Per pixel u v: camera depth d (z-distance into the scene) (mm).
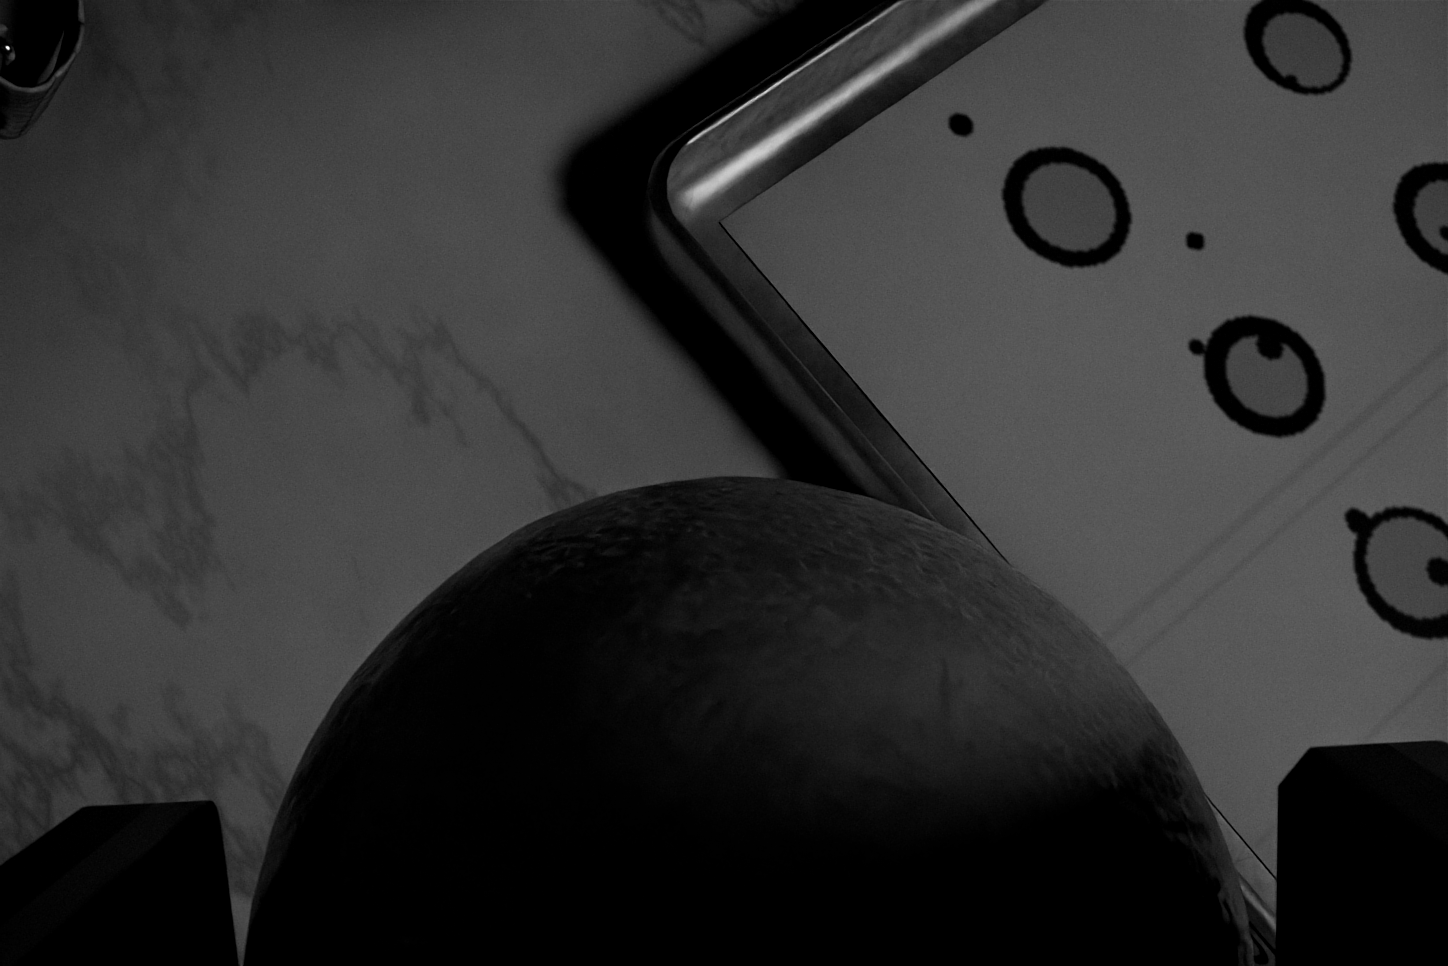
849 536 96
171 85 302
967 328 305
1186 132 326
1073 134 322
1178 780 95
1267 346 313
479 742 84
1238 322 314
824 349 300
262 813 264
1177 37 333
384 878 83
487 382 293
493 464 288
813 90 312
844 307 303
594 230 305
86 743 263
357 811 87
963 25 326
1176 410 306
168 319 288
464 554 282
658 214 288
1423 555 304
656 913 76
